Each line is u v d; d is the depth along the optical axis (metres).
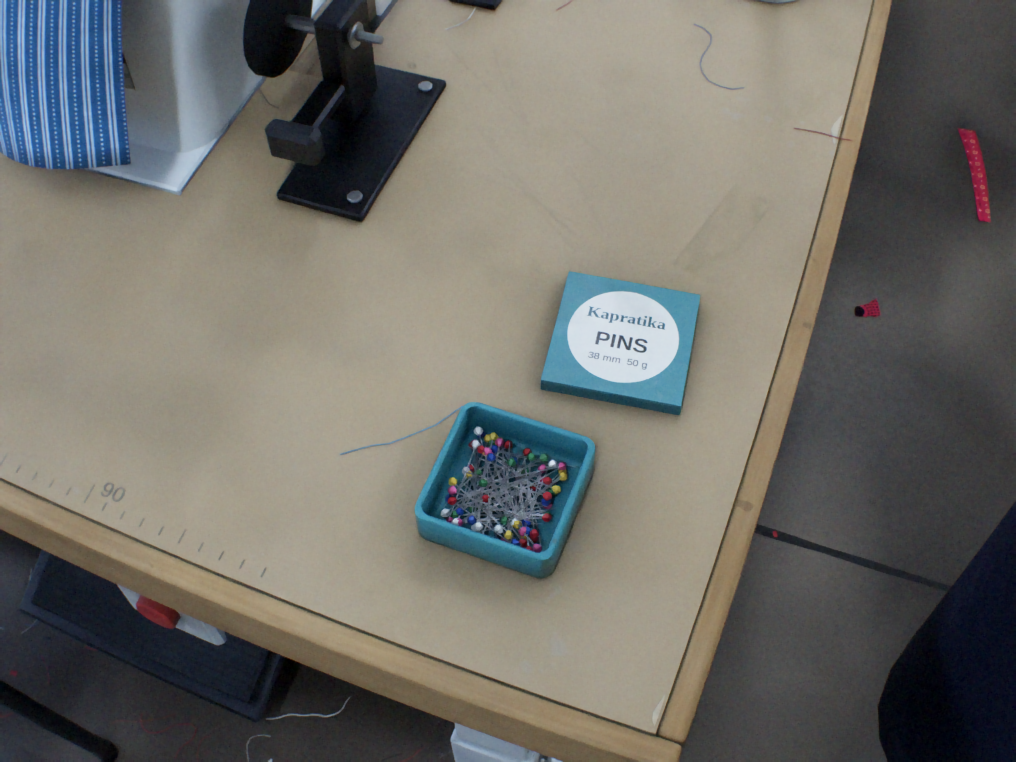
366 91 0.595
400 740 1.178
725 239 0.558
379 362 0.522
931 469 1.343
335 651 0.450
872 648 1.223
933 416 1.384
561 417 0.505
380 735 1.181
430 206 0.572
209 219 0.570
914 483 1.333
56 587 1.185
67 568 1.190
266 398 0.512
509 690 0.439
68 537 0.476
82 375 0.520
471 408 0.485
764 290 0.541
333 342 0.528
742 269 0.548
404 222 0.566
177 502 0.484
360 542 0.474
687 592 0.460
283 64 0.572
